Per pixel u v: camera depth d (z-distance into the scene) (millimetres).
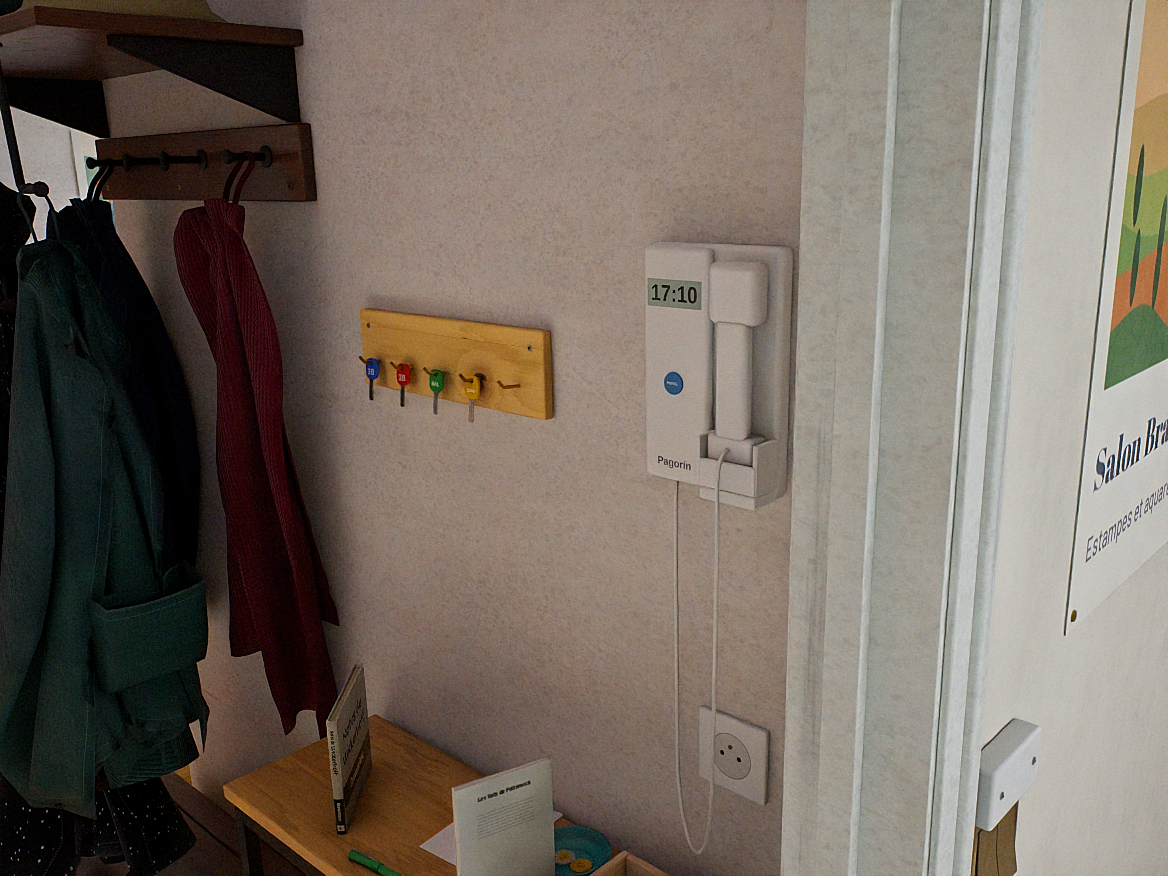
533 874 1101
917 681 616
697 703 1102
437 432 1314
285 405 1555
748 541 1011
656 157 992
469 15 1124
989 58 522
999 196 548
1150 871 1159
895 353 583
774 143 902
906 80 547
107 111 1757
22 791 1437
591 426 1125
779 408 932
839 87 574
